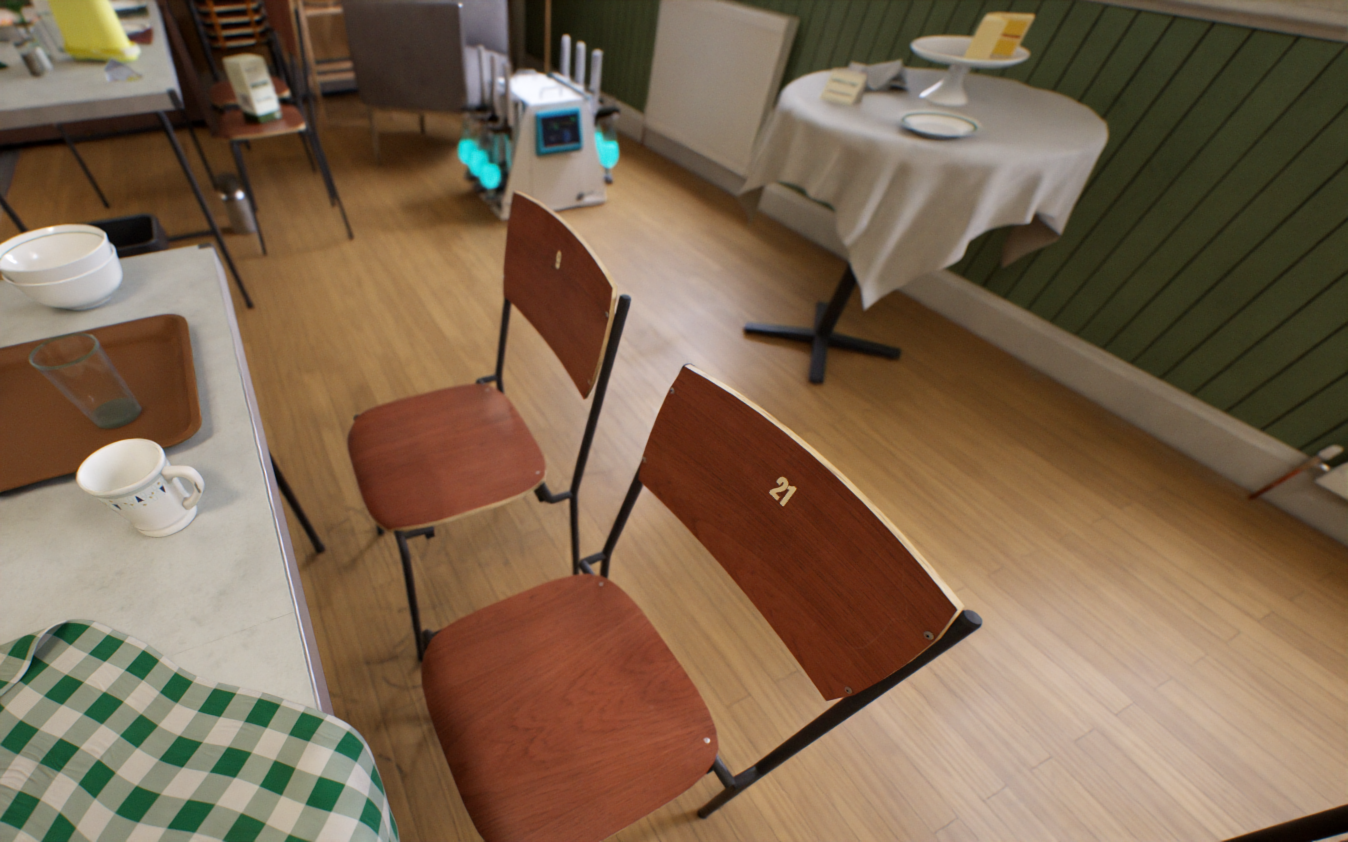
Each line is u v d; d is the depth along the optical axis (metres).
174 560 0.539
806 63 2.350
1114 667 1.260
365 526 1.524
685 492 0.682
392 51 2.732
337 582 1.409
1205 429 1.639
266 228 2.704
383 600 1.375
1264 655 1.278
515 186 2.643
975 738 1.161
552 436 1.753
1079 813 1.071
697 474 0.653
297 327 2.151
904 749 1.147
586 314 0.807
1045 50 1.673
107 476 0.530
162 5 3.016
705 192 2.971
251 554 0.543
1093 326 1.799
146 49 1.876
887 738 1.161
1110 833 1.049
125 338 0.766
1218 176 1.459
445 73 2.740
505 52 3.092
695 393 0.613
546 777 0.691
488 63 2.958
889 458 1.688
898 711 1.197
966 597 1.377
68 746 0.427
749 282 2.364
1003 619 1.338
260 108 2.267
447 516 0.956
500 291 2.320
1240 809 1.075
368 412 1.131
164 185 3.046
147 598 0.512
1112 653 1.282
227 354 0.756
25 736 0.432
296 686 0.458
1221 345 1.560
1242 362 1.536
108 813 0.398
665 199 2.914
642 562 1.446
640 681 0.769
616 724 0.732
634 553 1.464
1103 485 1.616
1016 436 1.749
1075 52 1.617
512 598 0.852
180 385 0.701
